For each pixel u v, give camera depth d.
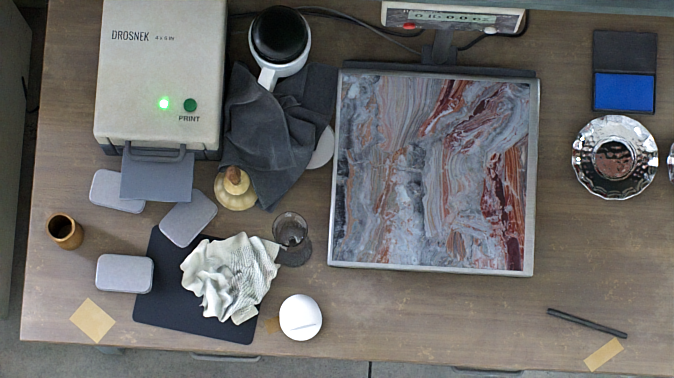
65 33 3.198
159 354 3.963
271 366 3.959
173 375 3.955
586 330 3.112
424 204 3.066
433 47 3.080
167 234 3.113
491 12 2.726
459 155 3.080
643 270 3.130
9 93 3.740
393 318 3.115
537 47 3.196
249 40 3.071
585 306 3.119
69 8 3.206
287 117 3.135
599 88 3.169
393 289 3.123
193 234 3.114
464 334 3.110
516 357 3.104
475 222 3.061
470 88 3.100
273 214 3.145
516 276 3.062
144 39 3.019
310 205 3.147
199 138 2.992
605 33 3.197
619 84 3.170
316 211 3.146
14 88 3.790
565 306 3.119
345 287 3.124
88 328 3.110
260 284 3.095
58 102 3.177
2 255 3.759
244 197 3.120
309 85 3.181
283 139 3.120
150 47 3.017
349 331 3.111
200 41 3.019
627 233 3.140
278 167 3.134
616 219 3.144
